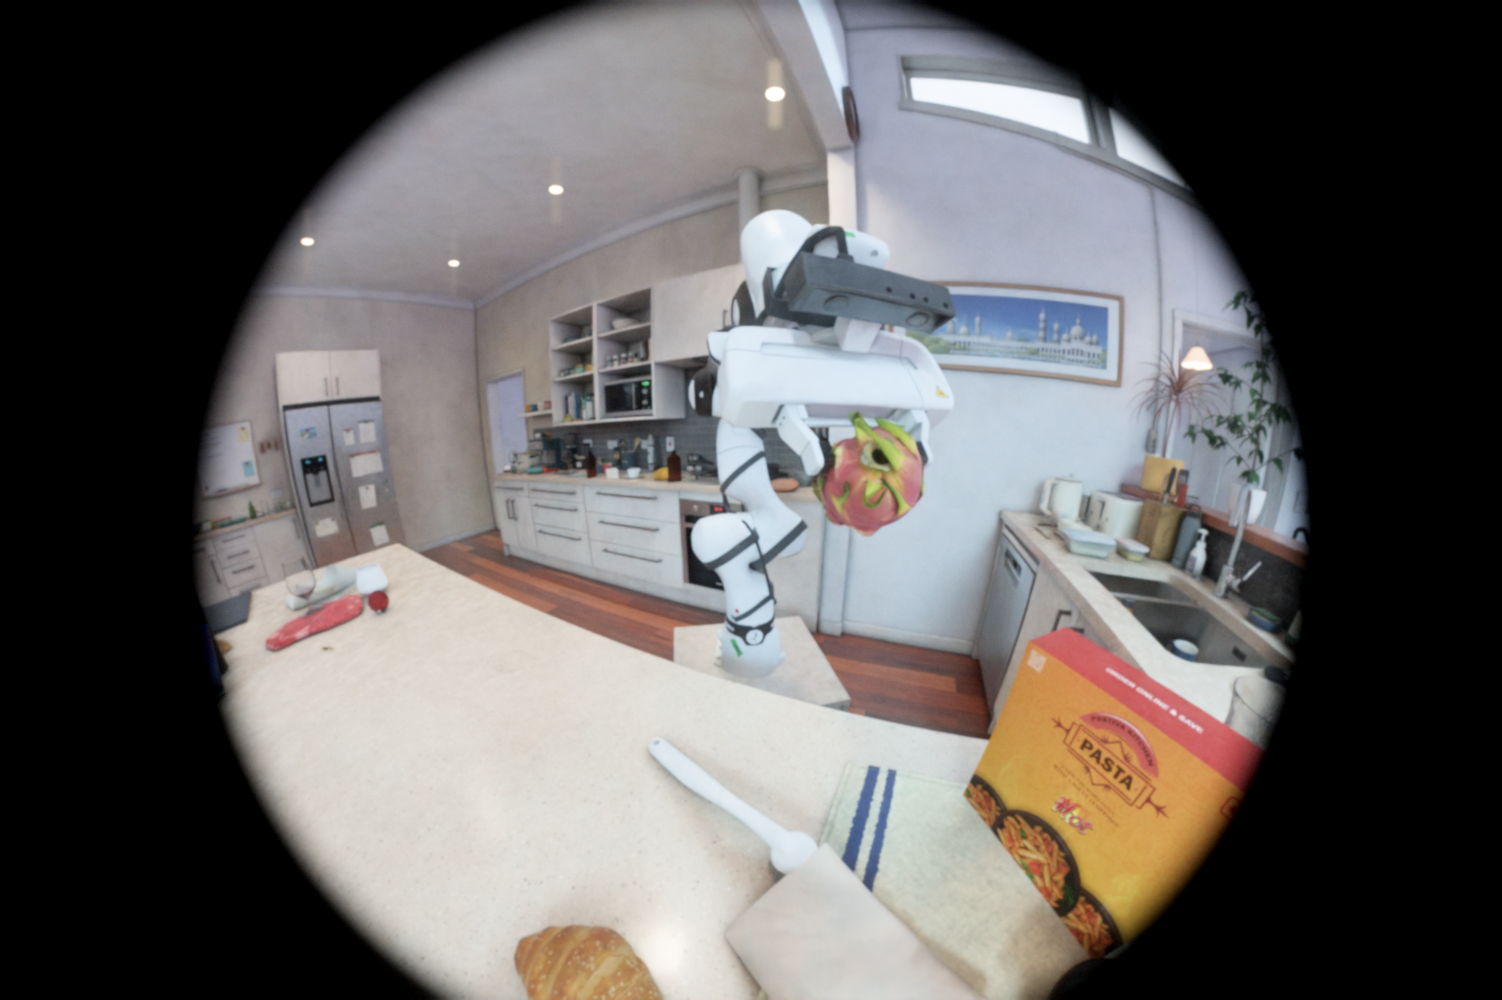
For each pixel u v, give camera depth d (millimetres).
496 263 2778
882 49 1110
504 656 571
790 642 991
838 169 1463
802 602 2198
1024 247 1279
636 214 2374
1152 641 534
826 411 266
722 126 1455
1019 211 1223
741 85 1145
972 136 1163
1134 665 495
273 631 505
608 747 409
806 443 236
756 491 783
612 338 2632
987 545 1781
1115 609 676
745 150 1679
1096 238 1099
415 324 3054
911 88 1223
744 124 1442
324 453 2106
